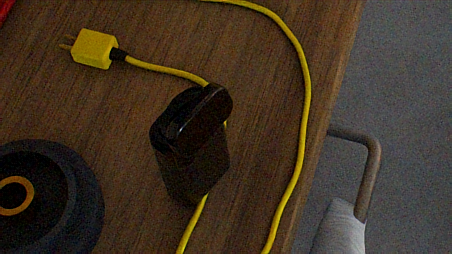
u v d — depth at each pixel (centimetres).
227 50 55.3
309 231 140.6
